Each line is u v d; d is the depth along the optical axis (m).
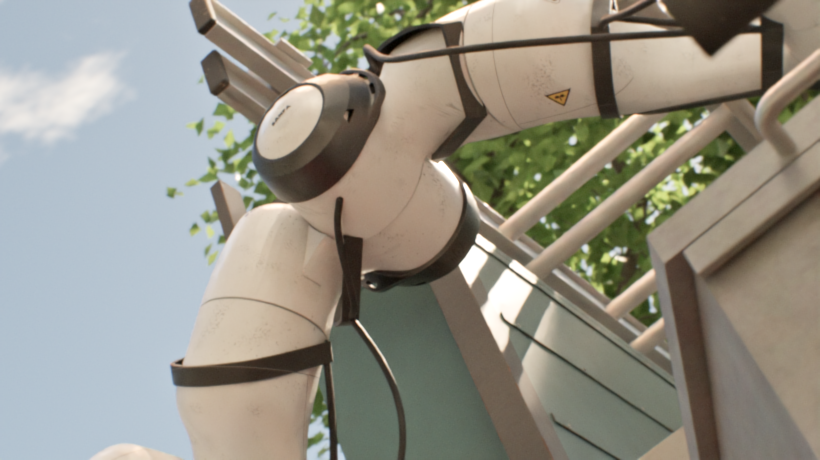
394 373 1.484
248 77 1.591
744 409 0.659
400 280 1.129
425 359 1.464
